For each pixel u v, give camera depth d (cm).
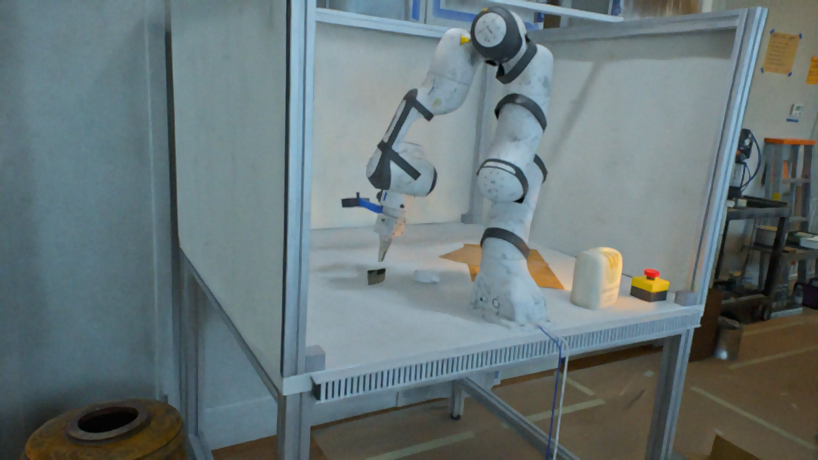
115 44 185.1
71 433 159.7
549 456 214.0
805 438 280.8
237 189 120.7
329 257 182.8
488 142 243.0
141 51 189.4
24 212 183.9
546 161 215.1
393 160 142.7
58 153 184.4
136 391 213.1
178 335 217.6
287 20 93.3
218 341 223.6
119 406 174.5
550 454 214.4
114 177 193.3
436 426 262.1
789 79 475.4
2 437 196.1
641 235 183.1
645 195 181.0
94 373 204.7
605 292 152.4
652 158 178.2
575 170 204.6
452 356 119.6
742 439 273.9
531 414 278.6
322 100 208.6
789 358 371.4
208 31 135.3
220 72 129.7
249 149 111.6
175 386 221.6
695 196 166.9
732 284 420.9
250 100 109.2
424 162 148.3
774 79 466.2
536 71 130.8
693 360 352.9
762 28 148.3
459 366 121.3
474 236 226.0
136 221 199.6
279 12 93.7
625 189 186.6
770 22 446.6
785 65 468.2
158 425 169.1
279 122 97.4
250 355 128.0
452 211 247.6
